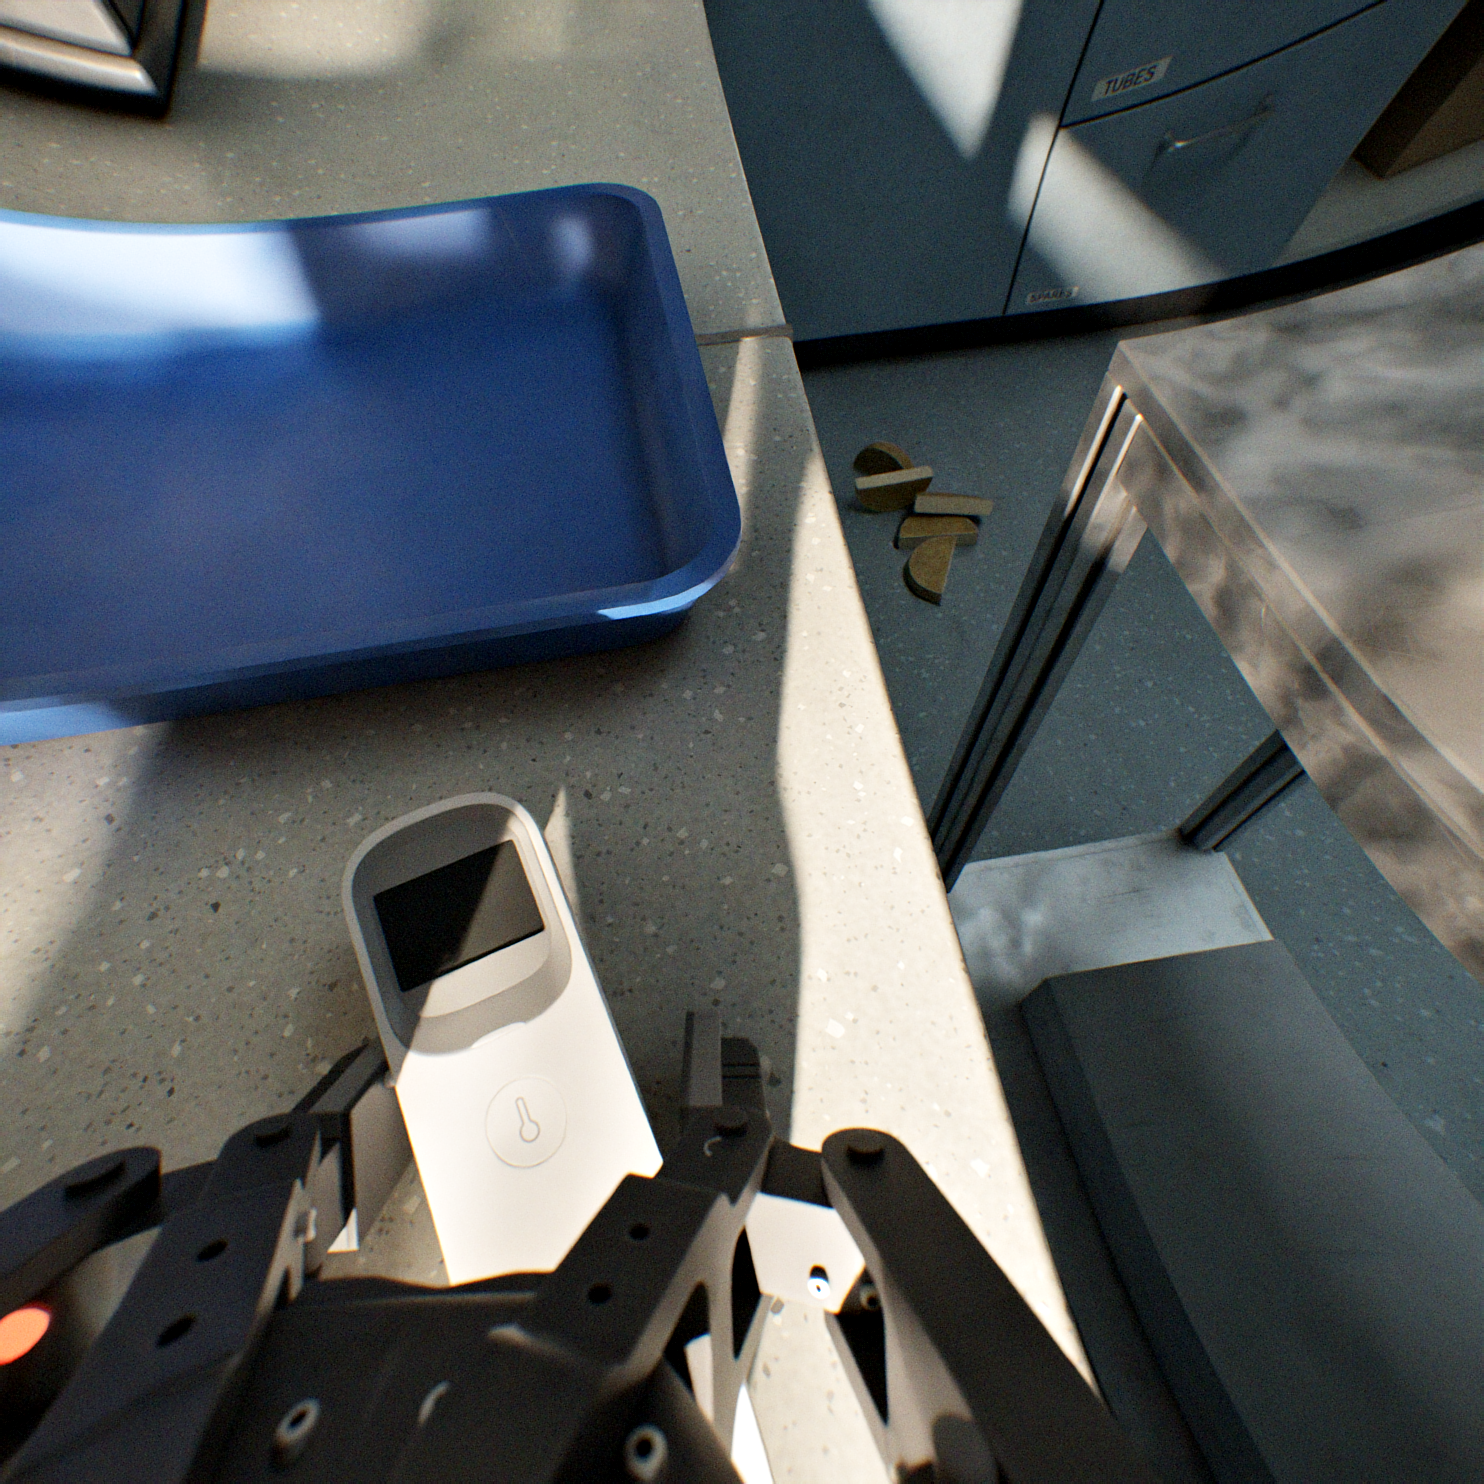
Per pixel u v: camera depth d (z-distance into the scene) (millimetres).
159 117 419
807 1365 145
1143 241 1549
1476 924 293
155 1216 111
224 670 193
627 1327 76
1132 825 1161
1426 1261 695
